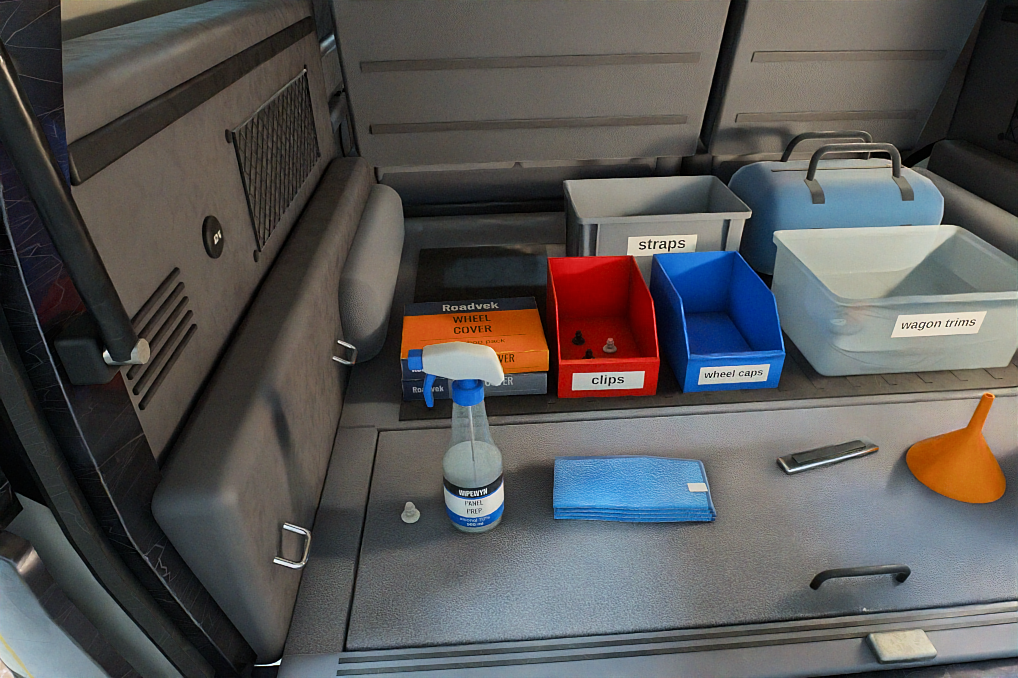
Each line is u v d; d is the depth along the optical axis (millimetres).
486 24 1279
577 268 1157
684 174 1709
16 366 428
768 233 1257
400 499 841
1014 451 892
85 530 497
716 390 1019
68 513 484
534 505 829
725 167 1687
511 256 1452
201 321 698
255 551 603
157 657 593
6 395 427
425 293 1311
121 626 570
